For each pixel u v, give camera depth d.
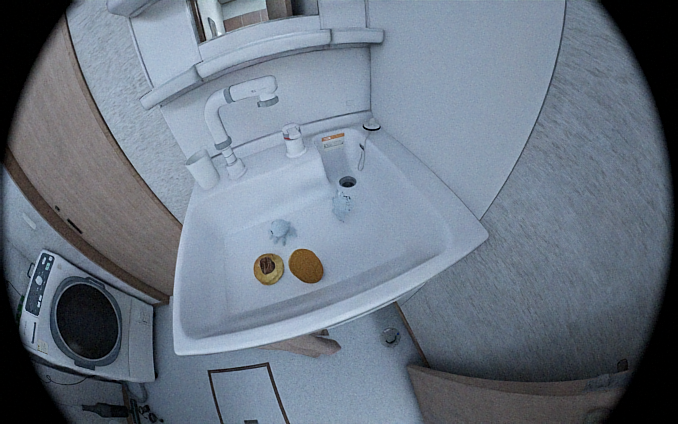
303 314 0.233
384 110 0.473
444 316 0.488
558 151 0.111
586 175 0.079
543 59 0.073
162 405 0.454
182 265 0.281
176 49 0.213
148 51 0.172
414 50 0.264
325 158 0.581
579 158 0.084
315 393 0.674
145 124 0.307
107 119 0.214
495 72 0.148
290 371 0.755
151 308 0.864
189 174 0.489
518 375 0.182
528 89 0.116
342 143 0.564
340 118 0.522
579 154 0.082
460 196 0.325
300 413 0.597
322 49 0.361
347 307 0.226
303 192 0.495
